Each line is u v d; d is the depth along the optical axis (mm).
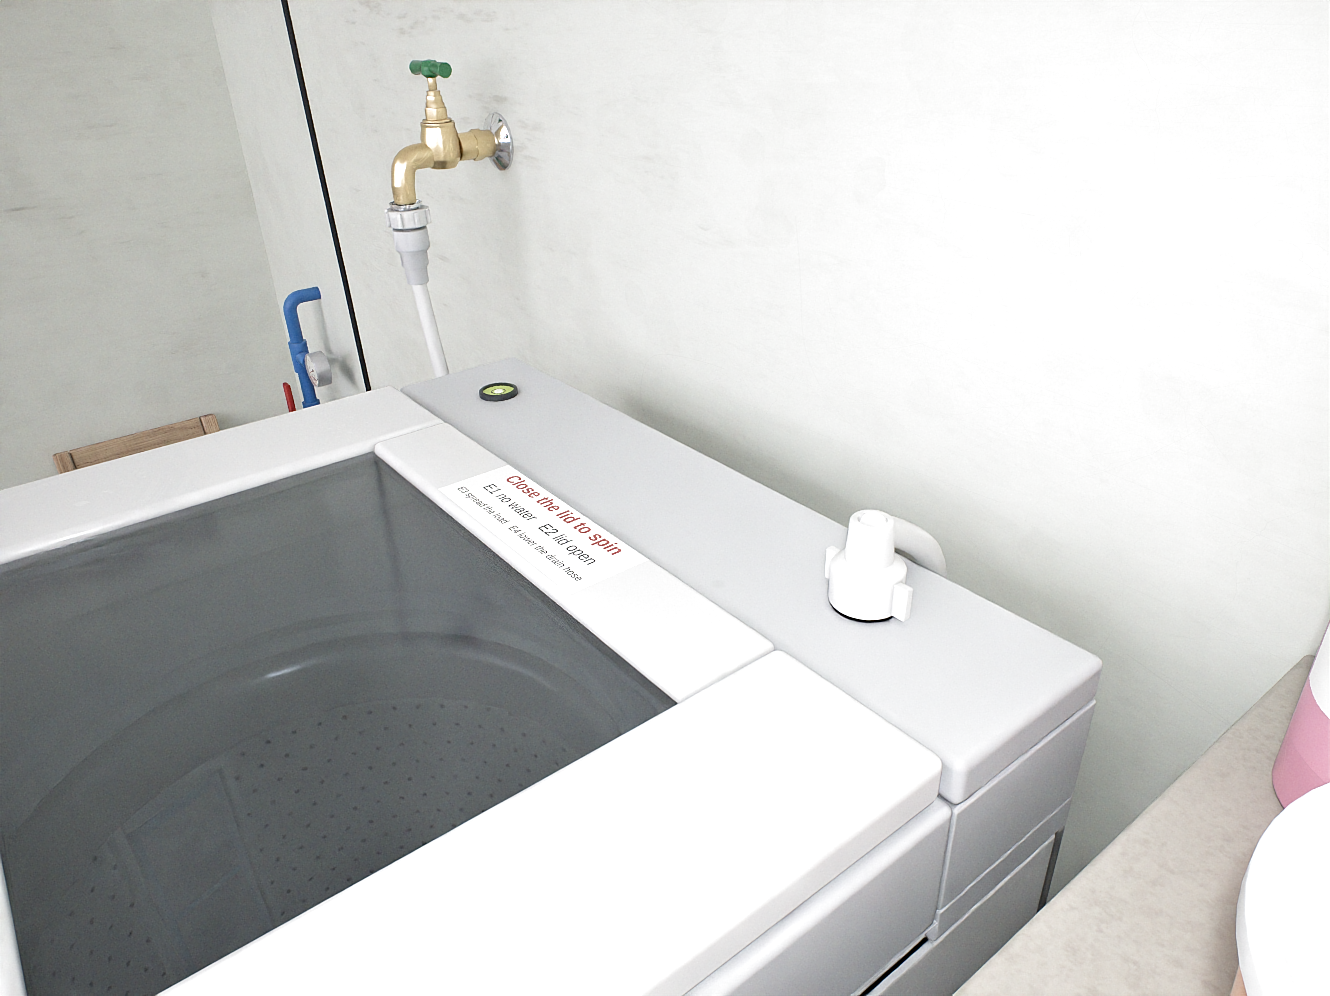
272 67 1342
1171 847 348
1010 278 516
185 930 681
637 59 706
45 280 1481
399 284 1223
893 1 519
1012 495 562
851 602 450
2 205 1413
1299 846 216
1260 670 475
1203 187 425
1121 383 485
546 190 866
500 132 884
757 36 605
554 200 861
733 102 641
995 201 509
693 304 747
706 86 657
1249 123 402
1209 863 342
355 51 1101
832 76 568
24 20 1351
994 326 534
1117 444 498
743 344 714
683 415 807
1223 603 479
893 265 577
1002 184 502
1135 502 500
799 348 667
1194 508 475
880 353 608
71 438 1585
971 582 609
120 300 1556
